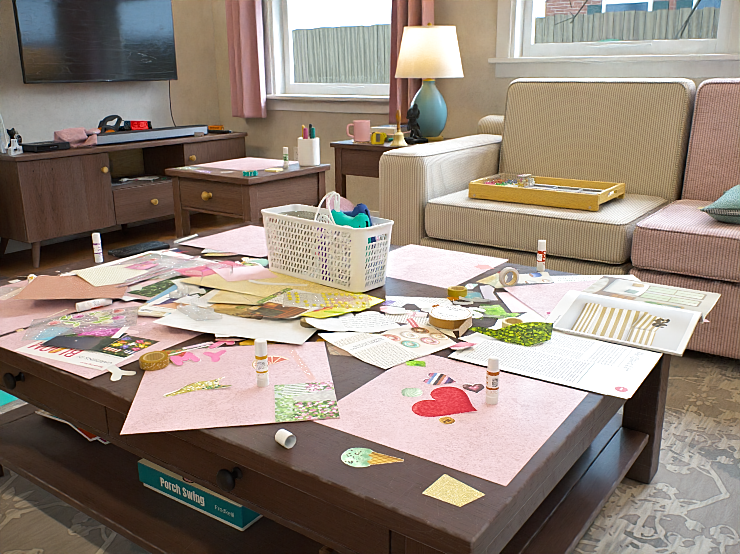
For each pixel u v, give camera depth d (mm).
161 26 4199
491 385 1053
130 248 1973
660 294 1549
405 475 881
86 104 4048
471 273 1737
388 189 2802
